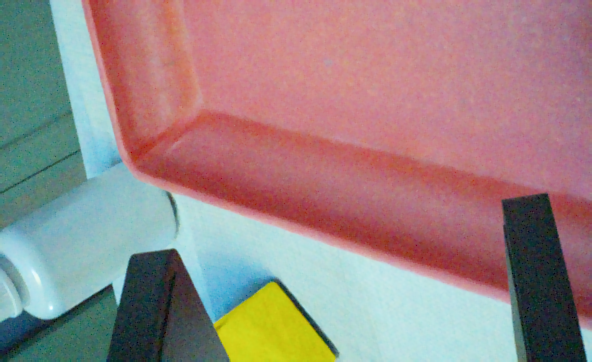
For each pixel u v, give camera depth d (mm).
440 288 248
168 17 251
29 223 294
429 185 209
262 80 240
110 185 312
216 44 246
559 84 177
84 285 298
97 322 1528
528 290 66
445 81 197
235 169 245
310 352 289
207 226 315
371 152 222
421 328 261
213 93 257
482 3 181
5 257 293
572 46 171
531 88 182
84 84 327
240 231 302
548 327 63
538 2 172
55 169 1399
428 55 197
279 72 234
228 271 319
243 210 232
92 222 300
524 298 66
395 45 202
